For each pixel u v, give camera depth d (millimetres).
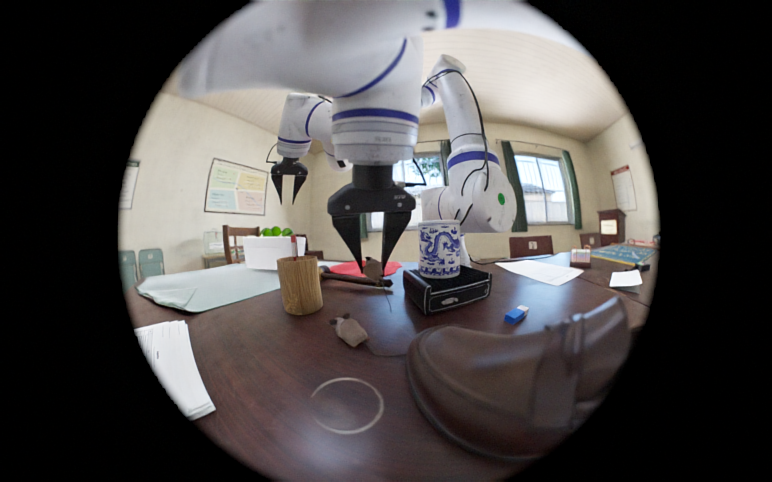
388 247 246
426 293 228
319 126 260
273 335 151
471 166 309
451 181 370
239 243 1642
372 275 247
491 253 2169
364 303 293
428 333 118
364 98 96
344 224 203
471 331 107
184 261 709
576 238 1494
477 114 318
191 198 808
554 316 122
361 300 309
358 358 137
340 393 84
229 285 294
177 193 565
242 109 1101
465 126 322
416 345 107
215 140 962
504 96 1272
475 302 250
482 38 446
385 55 52
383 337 180
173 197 509
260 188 1989
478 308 225
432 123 2371
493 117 1866
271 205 2256
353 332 159
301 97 214
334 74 53
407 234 2602
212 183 1111
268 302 253
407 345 160
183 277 215
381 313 250
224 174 1284
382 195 188
